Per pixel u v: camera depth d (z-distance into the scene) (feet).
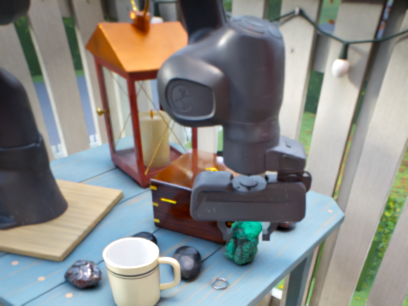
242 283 2.399
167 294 2.286
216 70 1.806
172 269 2.393
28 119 2.394
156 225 2.807
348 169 3.638
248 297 2.305
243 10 3.468
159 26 2.891
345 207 3.838
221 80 1.808
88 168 3.424
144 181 3.187
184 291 2.314
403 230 3.548
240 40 1.718
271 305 5.150
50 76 4.153
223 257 2.589
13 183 2.485
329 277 4.277
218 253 2.619
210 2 1.995
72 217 2.749
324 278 4.411
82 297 2.228
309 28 3.225
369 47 3.048
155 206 2.708
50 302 2.185
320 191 3.833
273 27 1.773
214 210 2.300
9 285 2.269
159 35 2.861
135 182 3.294
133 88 2.759
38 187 2.578
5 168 2.429
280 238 2.794
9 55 3.844
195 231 2.709
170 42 2.876
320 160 3.680
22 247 2.460
